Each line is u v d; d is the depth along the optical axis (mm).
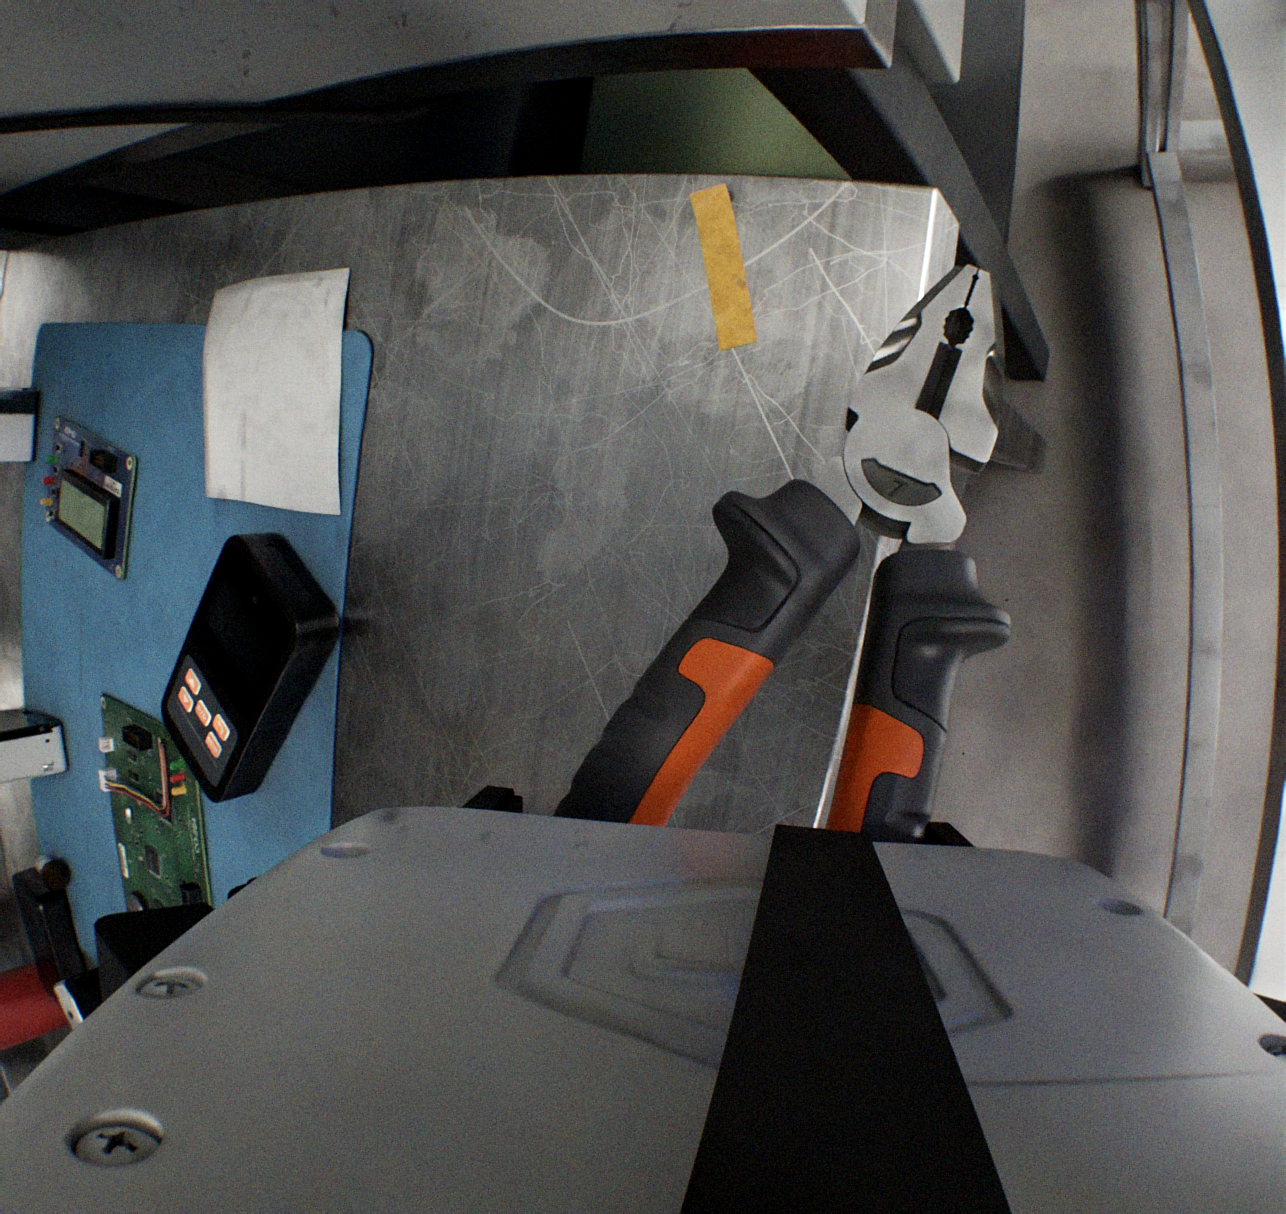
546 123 951
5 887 634
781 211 238
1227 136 343
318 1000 53
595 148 820
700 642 163
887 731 156
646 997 59
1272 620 858
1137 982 60
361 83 297
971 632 157
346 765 352
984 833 1065
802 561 162
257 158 724
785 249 239
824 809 253
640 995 60
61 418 464
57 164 420
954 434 172
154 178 577
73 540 463
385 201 315
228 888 412
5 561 546
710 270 251
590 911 76
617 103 802
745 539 166
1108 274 921
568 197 274
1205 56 339
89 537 434
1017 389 998
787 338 242
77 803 508
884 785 154
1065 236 941
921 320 179
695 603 264
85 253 453
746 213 244
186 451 392
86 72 266
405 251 311
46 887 540
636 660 276
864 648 168
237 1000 51
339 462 334
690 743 158
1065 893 85
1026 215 962
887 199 222
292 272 346
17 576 534
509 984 59
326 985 55
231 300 367
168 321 400
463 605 310
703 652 162
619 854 92
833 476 172
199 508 389
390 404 320
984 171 717
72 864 530
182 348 390
